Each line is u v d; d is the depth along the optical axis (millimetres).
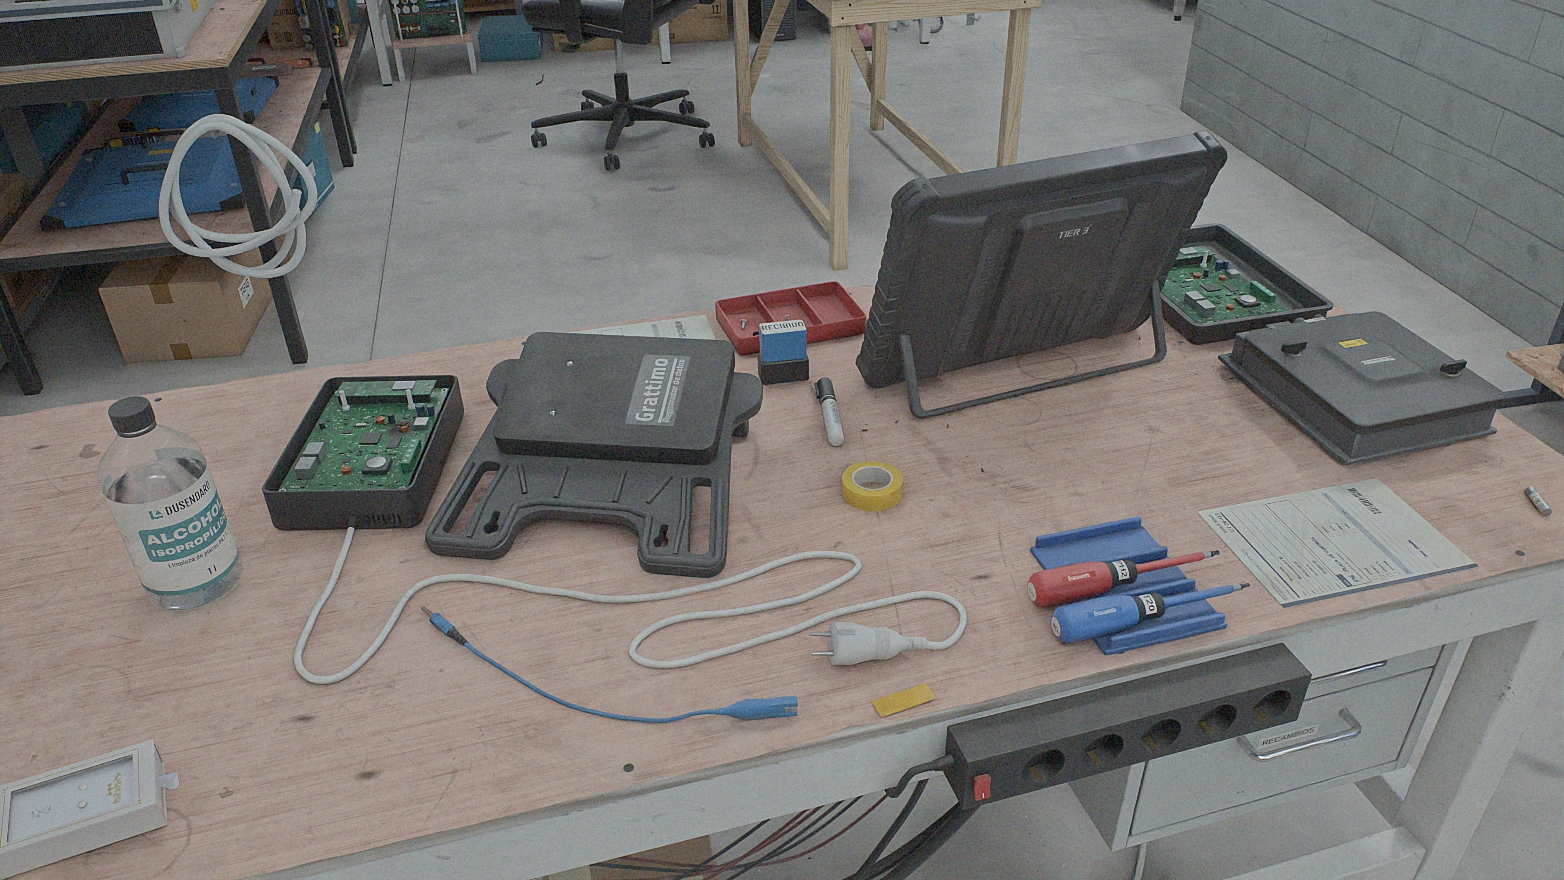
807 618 1064
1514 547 1131
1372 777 1477
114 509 1019
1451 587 1088
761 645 1036
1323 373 1290
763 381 1393
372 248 3687
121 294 3006
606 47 5436
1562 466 1239
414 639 1048
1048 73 5066
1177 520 1173
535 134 4394
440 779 918
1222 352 1446
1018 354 1435
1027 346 1383
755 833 1859
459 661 1025
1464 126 3217
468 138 4498
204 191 3048
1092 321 1415
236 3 3038
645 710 975
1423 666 1276
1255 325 1466
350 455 1218
